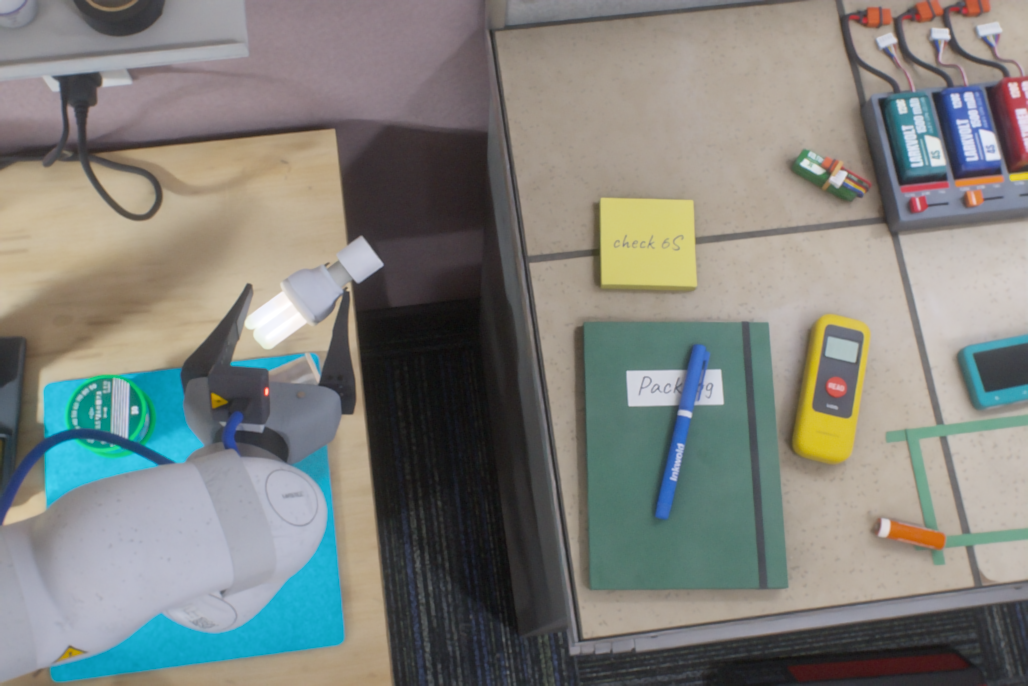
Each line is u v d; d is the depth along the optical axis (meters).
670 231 0.943
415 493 1.786
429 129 1.194
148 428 1.037
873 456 0.906
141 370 1.060
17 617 0.575
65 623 0.599
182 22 0.769
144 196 1.107
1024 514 0.897
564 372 0.917
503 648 1.726
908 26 1.013
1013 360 0.916
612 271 0.930
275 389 0.802
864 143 0.981
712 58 0.999
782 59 1.000
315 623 0.999
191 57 0.758
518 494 1.350
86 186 1.108
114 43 0.763
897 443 0.910
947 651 1.722
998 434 0.914
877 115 0.957
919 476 0.902
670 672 1.724
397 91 1.106
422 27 1.001
